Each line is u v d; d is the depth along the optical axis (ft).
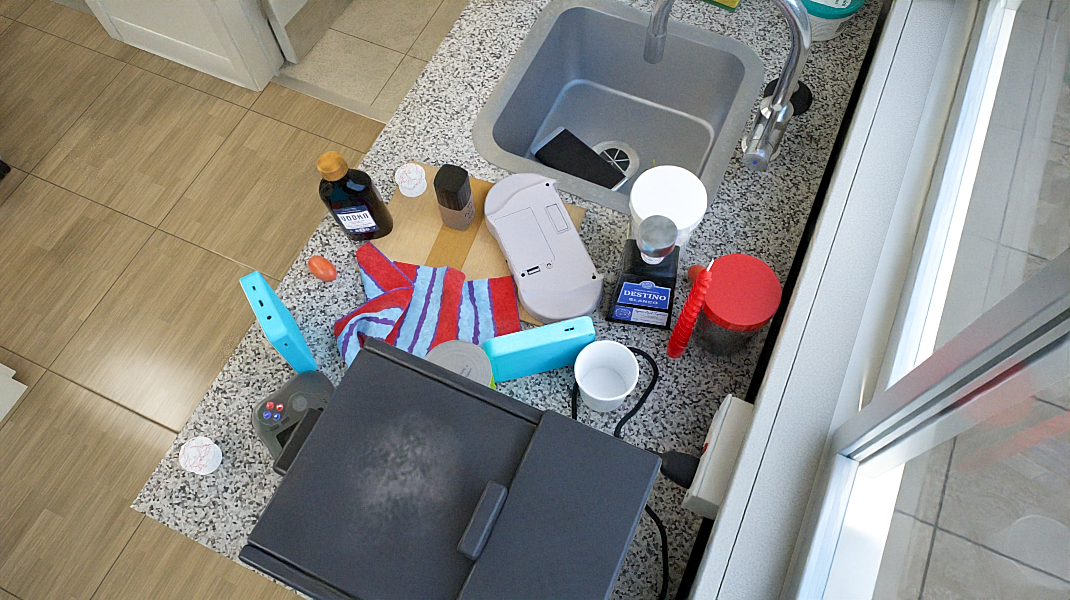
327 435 1.748
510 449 1.726
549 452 1.682
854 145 2.712
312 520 1.665
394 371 1.814
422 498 1.682
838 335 2.392
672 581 2.549
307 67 7.443
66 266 6.508
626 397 2.834
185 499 2.697
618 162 3.872
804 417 2.278
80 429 5.870
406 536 1.647
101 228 6.669
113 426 5.876
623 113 4.012
